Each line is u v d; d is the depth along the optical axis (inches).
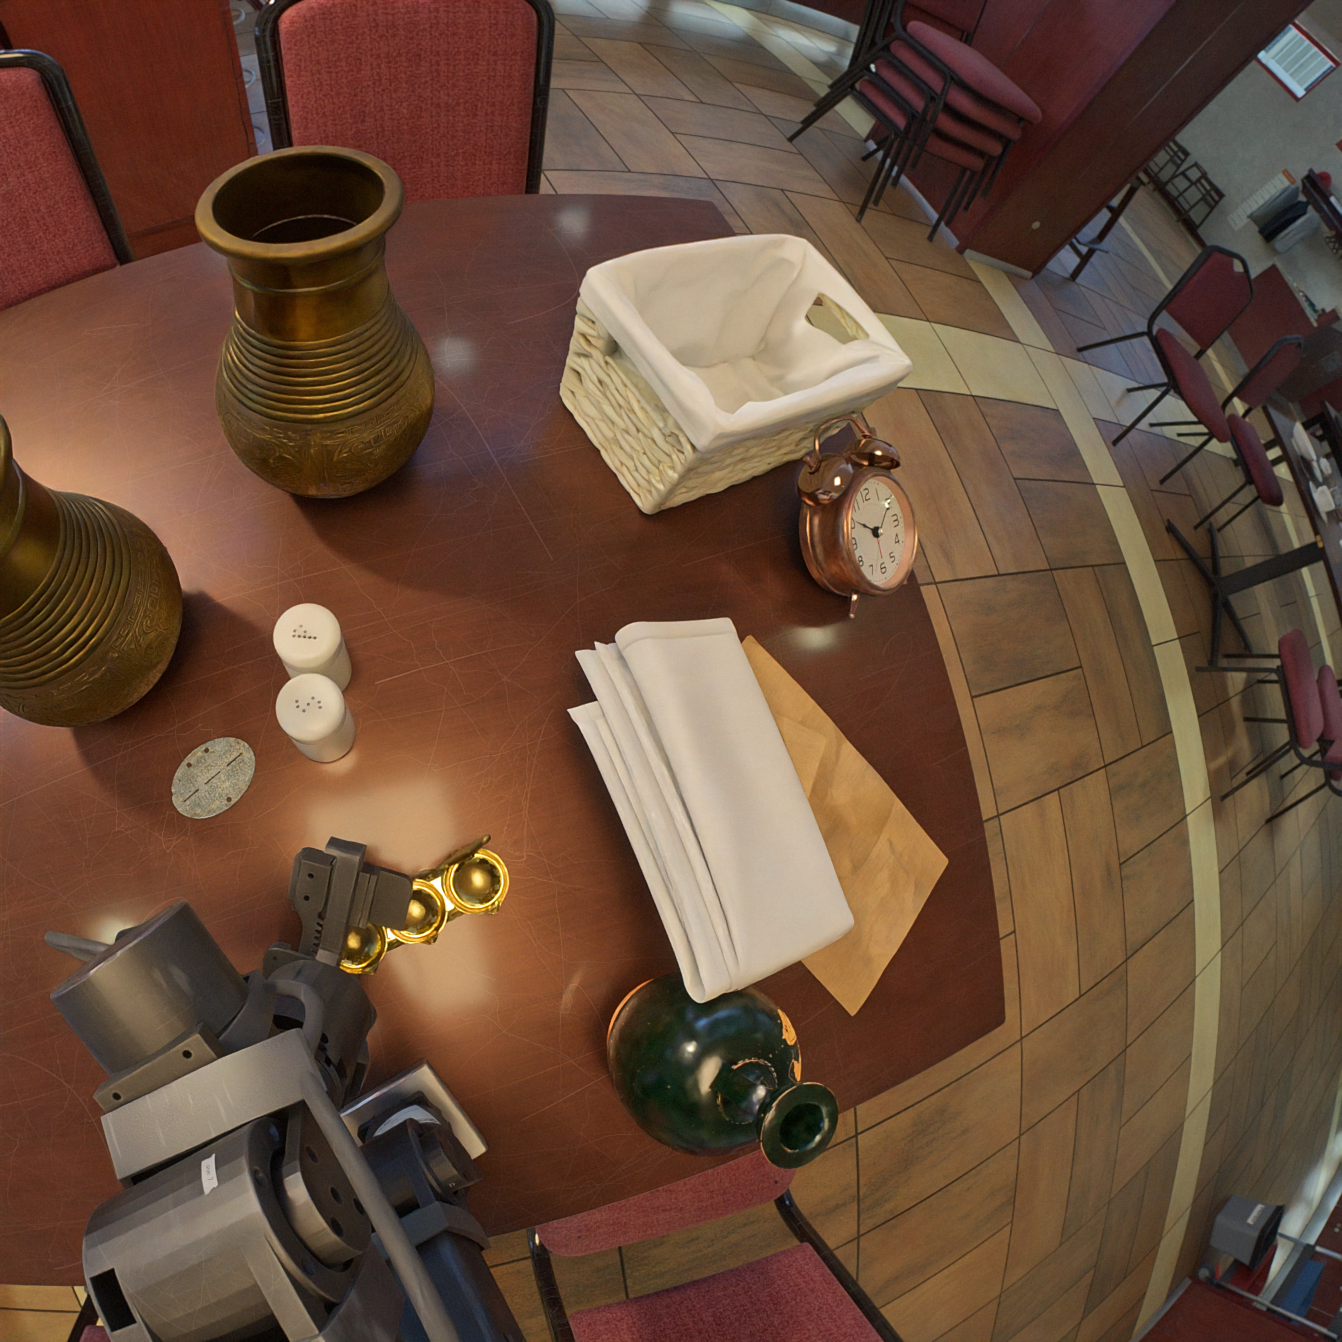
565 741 17.80
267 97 21.05
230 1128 6.69
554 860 17.51
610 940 17.32
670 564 18.28
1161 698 48.34
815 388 13.09
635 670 15.22
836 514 15.58
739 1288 23.24
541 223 19.66
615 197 19.90
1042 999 45.40
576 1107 16.89
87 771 17.74
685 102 56.17
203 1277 5.04
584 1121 16.85
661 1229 26.96
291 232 11.45
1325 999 42.84
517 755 17.77
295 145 23.88
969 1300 42.25
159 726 17.85
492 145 24.77
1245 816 46.89
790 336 15.78
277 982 9.20
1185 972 45.10
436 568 18.25
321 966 11.68
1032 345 53.05
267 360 12.31
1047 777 47.41
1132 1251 41.24
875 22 28.56
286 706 14.42
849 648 18.08
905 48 28.46
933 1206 43.69
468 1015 17.15
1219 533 51.43
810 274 13.91
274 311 10.94
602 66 56.90
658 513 18.44
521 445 18.63
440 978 17.24
